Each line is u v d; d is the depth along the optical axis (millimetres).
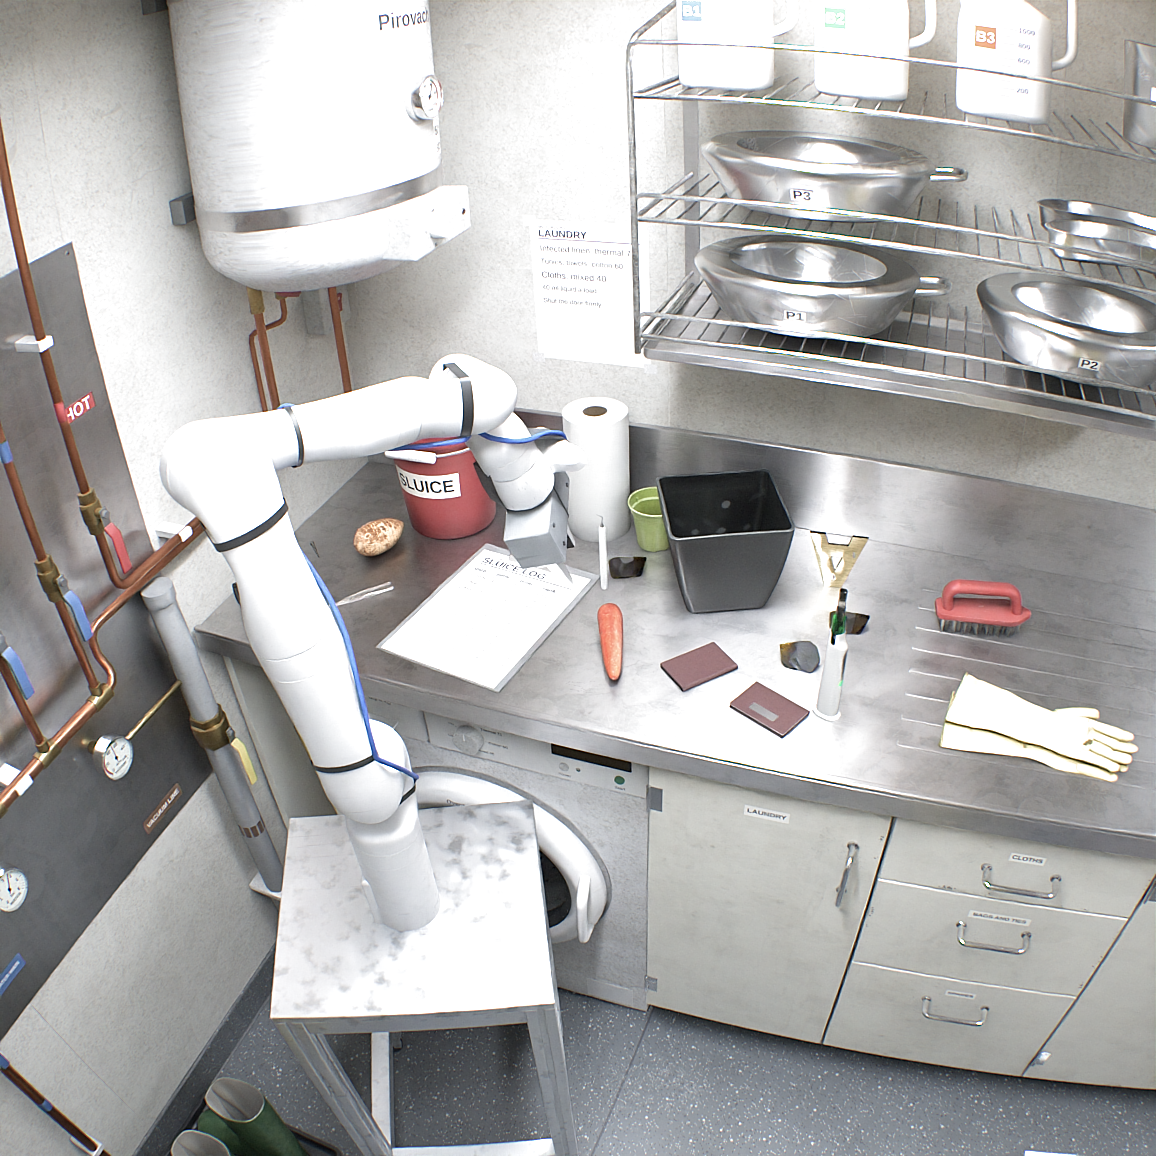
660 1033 1855
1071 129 1181
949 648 1448
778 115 1346
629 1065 1795
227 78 1088
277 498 884
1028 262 1327
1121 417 1177
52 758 1213
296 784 1916
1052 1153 1490
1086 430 1439
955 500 1591
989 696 1328
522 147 1521
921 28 1183
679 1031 1856
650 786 1400
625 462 1668
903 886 1344
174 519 1494
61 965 1322
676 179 1466
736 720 1352
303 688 975
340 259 1254
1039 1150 1506
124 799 1453
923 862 1301
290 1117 1687
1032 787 1201
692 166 1438
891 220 1100
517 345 1749
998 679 1382
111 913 1441
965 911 1330
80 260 1180
